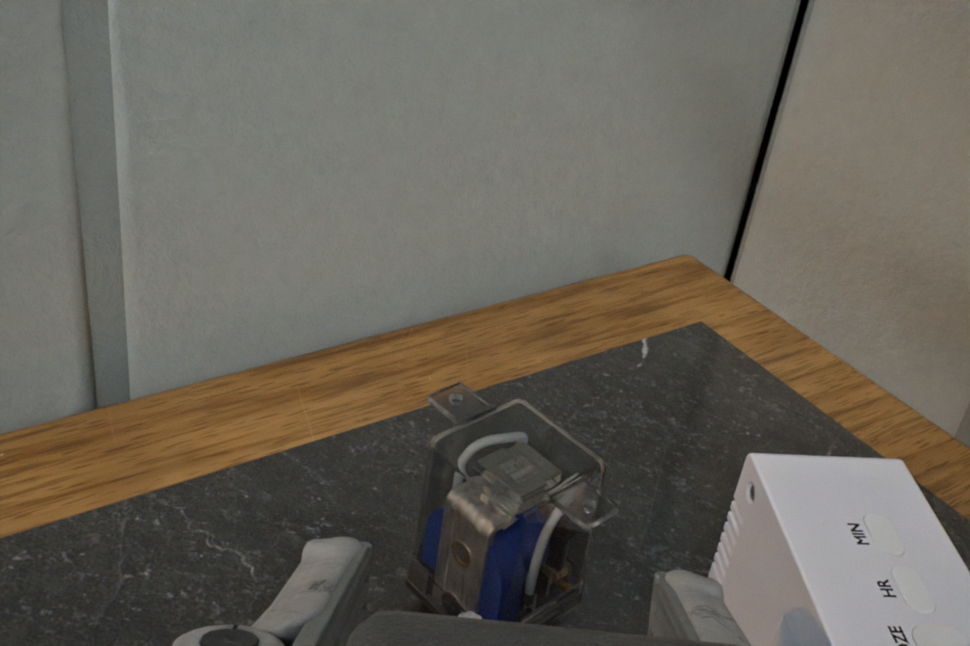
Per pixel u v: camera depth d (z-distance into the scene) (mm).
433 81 420
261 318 432
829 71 514
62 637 296
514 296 508
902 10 477
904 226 499
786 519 279
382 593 322
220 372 434
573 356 437
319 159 409
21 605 303
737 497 307
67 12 332
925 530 282
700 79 505
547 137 469
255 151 392
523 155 466
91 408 407
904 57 481
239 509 344
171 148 373
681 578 222
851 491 291
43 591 308
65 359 390
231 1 359
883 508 287
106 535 328
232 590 317
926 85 475
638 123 496
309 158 407
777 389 434
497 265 492
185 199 386
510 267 497
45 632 297
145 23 346
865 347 532
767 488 288
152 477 352
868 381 448
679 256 517
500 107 446
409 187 440
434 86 422
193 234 395
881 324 521
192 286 406
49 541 323
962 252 479
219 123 379
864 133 506
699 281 499
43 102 339
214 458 363
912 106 483
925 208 489
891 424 425
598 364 433
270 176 401
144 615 305
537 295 472
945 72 467
